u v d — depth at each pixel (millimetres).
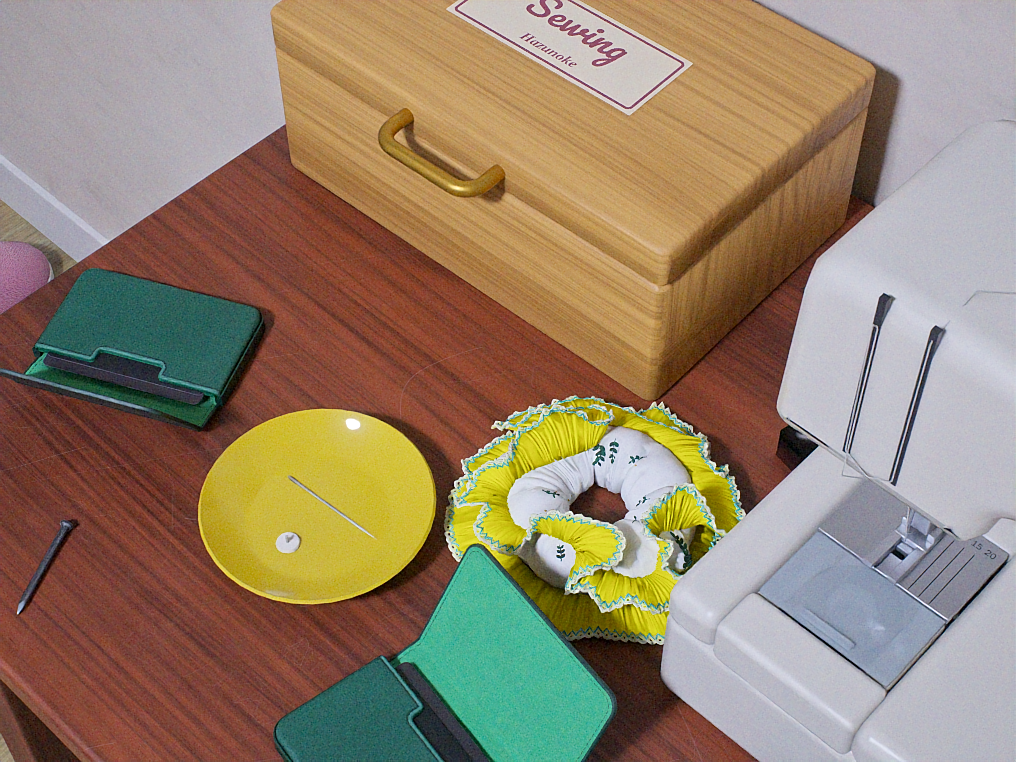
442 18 883
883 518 720
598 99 845
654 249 784
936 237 577
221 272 924
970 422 565
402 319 902
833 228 931
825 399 614
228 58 1420
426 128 852
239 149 1505
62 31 1627
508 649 737
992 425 558
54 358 876
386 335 896
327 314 905
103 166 1751
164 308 892
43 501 832
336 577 798
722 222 809
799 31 875
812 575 707
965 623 689
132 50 1542
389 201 920
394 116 850
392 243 936
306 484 831
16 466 845
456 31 877
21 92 1793
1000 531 716
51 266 1947
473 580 749
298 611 793
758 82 852
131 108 1618
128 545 816
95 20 1561
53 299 913
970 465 578
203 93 1491
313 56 885
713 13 884
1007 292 557
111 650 781
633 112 839
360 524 816
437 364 883
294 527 816
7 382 878
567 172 813
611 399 869
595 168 815
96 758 748
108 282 904
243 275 923
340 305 909
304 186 964
